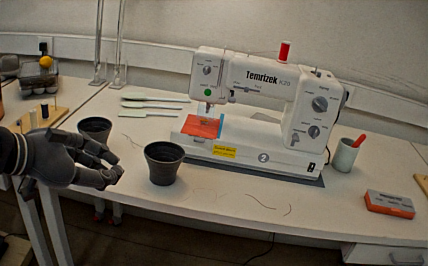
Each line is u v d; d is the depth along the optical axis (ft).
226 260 4.809
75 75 4.246
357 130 3.932
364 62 3.730
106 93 3.699
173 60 3.887
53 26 3.902
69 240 4.541
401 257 2.329
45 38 3.835
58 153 1.350
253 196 2.412
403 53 3.579
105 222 5.070
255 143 2.634
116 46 3.674
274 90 2.504
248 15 3.643
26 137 1.241
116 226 5.044
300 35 3.685
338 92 2.332
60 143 1.395
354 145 2.810
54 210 2.594
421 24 3.338
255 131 2.830
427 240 2.150
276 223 2.177
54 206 2.587
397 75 3.737
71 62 4.153
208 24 3.749
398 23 3.400
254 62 2.454
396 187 2.823
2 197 4.946
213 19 3.712
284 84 2.469
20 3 3.739
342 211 2.387
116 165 1.809
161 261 4.584
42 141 1.311
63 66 4.192
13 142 1.146
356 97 3.842
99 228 4.921
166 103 3.682
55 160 1.319
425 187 2.814
